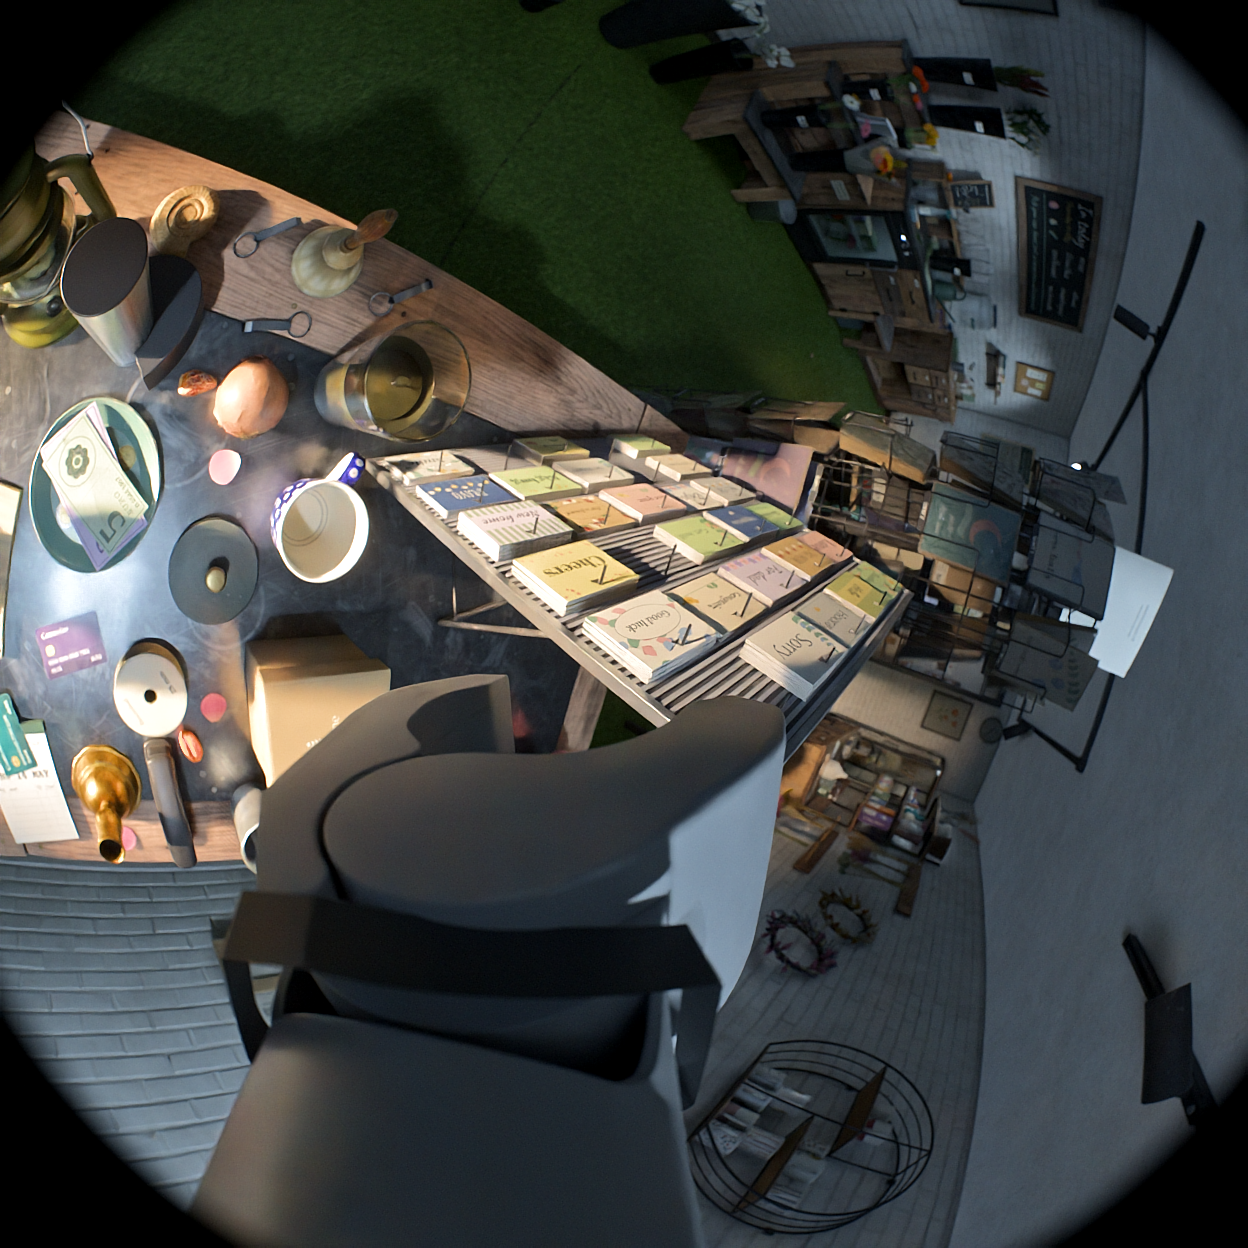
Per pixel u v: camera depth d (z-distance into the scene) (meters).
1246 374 0.542
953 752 4.691
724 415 1.106
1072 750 1.958
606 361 1.923
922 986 1.476
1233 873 0.355
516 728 0.811
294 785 0.071
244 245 0.283
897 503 1.133
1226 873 0.380
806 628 0.418
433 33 0.725
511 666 0.765
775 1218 0.440
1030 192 1.655
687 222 1.983
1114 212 1.319
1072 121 0.939
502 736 0.155
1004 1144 0.444
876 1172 0.548
